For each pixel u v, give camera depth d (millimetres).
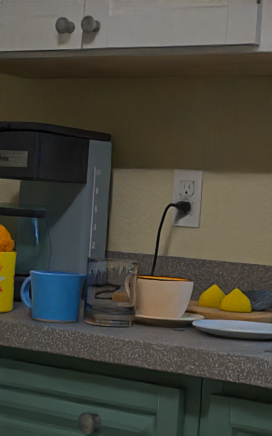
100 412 1840
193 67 2313
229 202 2413
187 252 2467
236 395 1716
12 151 2325
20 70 2568
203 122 2456
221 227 2422
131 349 1761
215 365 1676
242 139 2401
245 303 2141
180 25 2111
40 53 2322
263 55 2080
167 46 2131
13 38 2339
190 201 2460
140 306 2027
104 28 2209
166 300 2001
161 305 2003
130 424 1802
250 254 2380
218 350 1694
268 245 2357
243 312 2136
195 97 2470
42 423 1909
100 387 1835
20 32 2329
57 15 2281
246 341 1853
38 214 2376
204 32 2081
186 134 2479
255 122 2385
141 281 2012
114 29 2196
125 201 2564
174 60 2230
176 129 2494
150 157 2530
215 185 2434
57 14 2284
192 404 1759
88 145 2425
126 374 1830
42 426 1907
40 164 2305
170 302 2003
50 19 2286
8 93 2770
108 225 2588
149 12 2152
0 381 1955
